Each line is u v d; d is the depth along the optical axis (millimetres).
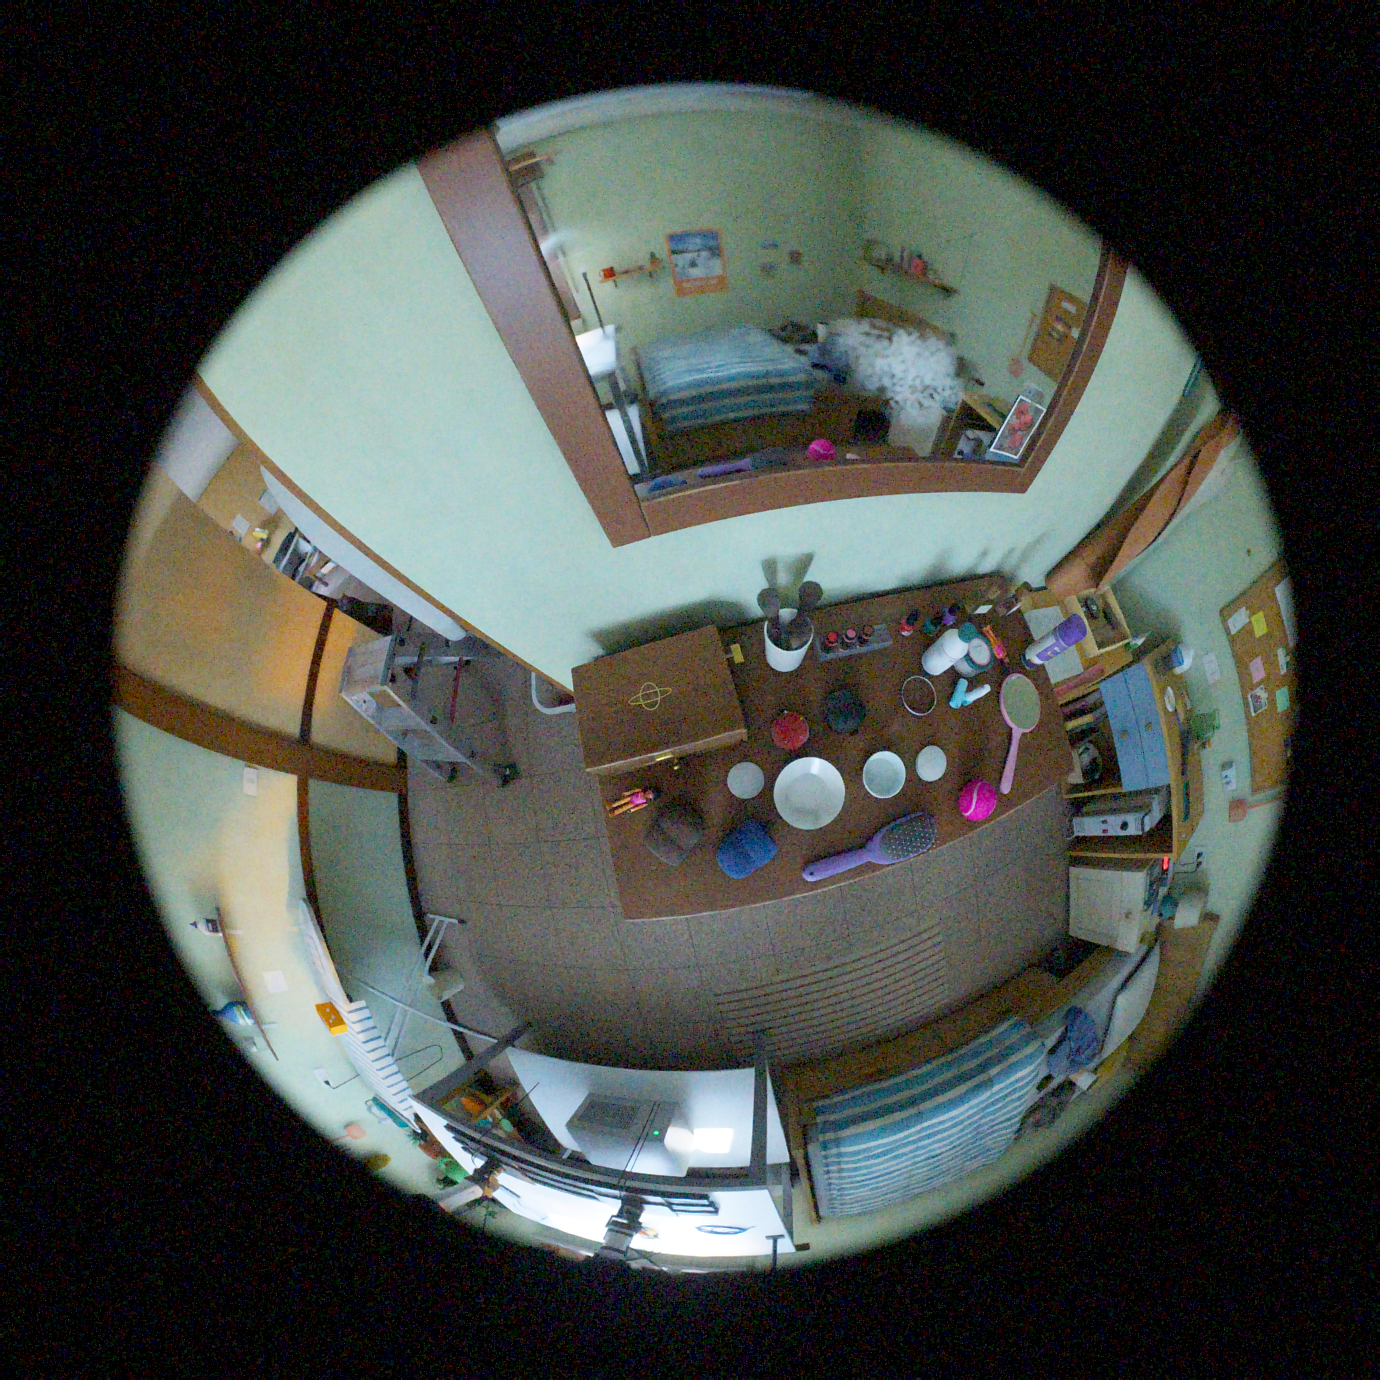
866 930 1065
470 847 1377
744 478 302
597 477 265
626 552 398
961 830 439
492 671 1674
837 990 982
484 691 1643
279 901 432
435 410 164
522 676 1634
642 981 1101
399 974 877
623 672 493
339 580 2518
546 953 1173
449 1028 924
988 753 470
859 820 477
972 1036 578
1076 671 589
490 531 306
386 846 1232
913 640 555
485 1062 628
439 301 83
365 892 961
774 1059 882
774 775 519
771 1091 668
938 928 997
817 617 593
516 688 1617
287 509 231
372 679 862
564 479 278
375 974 734
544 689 1352
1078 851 851
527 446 232
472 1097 586
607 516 311
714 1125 601
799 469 299
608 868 1288
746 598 553
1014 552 513
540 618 481
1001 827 1086
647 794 519
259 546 1626
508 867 1328
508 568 367
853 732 510
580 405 195
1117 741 679
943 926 998
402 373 119
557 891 1273
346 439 135
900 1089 471
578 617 504
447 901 1287
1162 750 430
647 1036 991
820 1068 783
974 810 401
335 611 1178
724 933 1147
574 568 401
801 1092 656
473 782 1487
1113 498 307
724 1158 476
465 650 1253
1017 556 529
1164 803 440
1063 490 323
